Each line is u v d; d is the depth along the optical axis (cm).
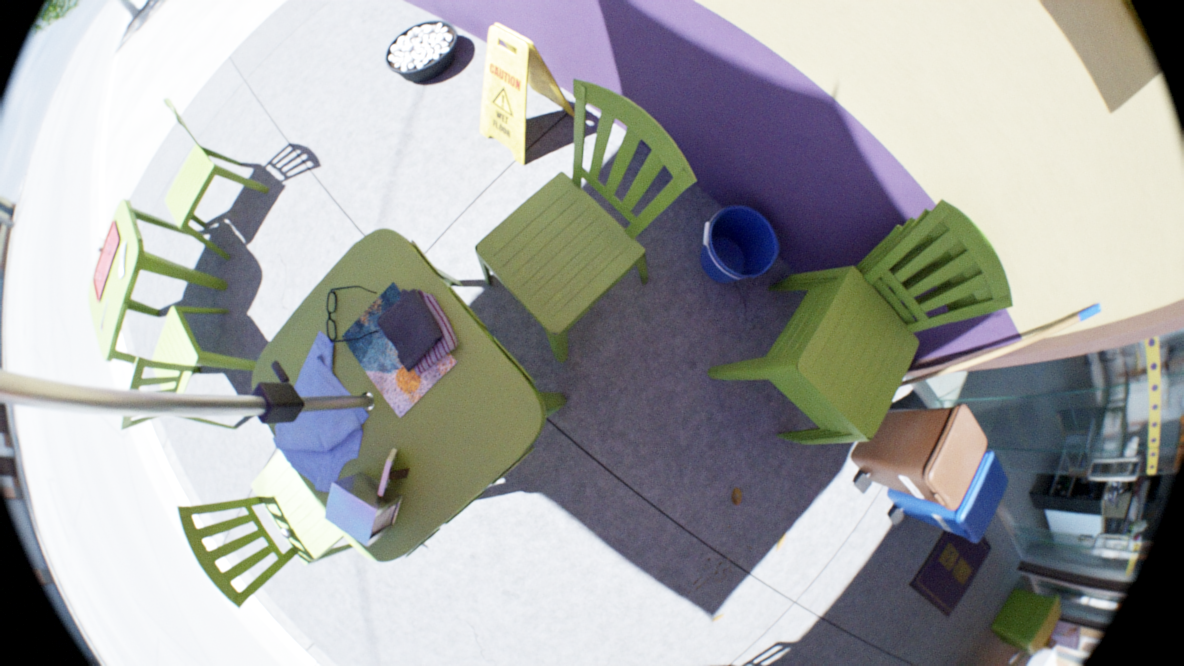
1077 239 40.5
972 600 126.8
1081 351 46.7
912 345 101.0
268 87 193.0
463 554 145.3
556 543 147.6
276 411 51.6
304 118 186.0
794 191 131.5
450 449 87.8
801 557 145.0
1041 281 58.8
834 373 99.3
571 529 149.0
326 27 202.8
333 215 173.6
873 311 102.8
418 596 139.5
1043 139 38.7
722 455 155.5
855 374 99.1
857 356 100.3
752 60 98.4
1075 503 85.6
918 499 124.2
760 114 114.6
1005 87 41.0
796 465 154.3
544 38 158.7
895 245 89.8
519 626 138.3
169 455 142.9
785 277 170.5
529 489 152.1
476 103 185.7
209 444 147.6
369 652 129.2
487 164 178.7
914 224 80.5
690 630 138.2
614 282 124.8
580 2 123.8
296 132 184.1
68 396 11.7
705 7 92.7
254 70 197.8
